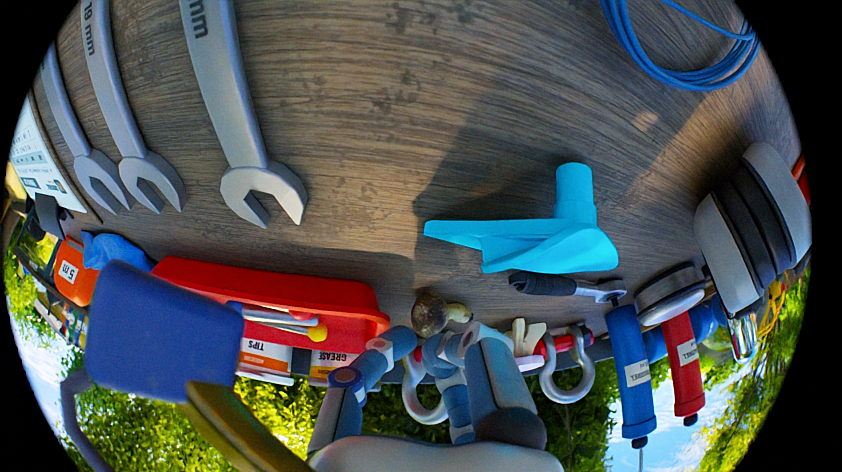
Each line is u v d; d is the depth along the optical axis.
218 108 0.062
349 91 0.069
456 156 0.090
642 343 0.233
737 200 0.051
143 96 0.054
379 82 0.067
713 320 0.259
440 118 0.077
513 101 0.070
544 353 0.300
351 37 0.055
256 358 0.266
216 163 0.088
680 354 0.187
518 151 0.086
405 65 0.062
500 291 0.195
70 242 0.139
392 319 0.256
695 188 0.088
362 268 0.162
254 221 0.110
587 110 0.068
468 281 0.178
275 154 0.087
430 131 0.081
